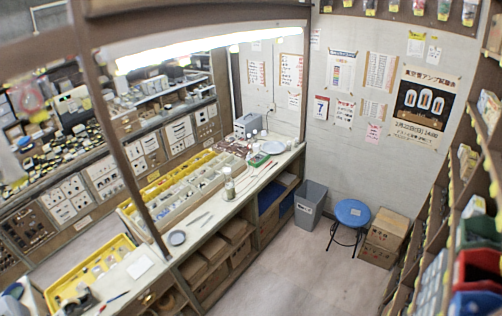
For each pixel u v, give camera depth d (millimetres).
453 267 617
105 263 1127
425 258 984
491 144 638
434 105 1237
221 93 3313
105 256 1166
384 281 1658
